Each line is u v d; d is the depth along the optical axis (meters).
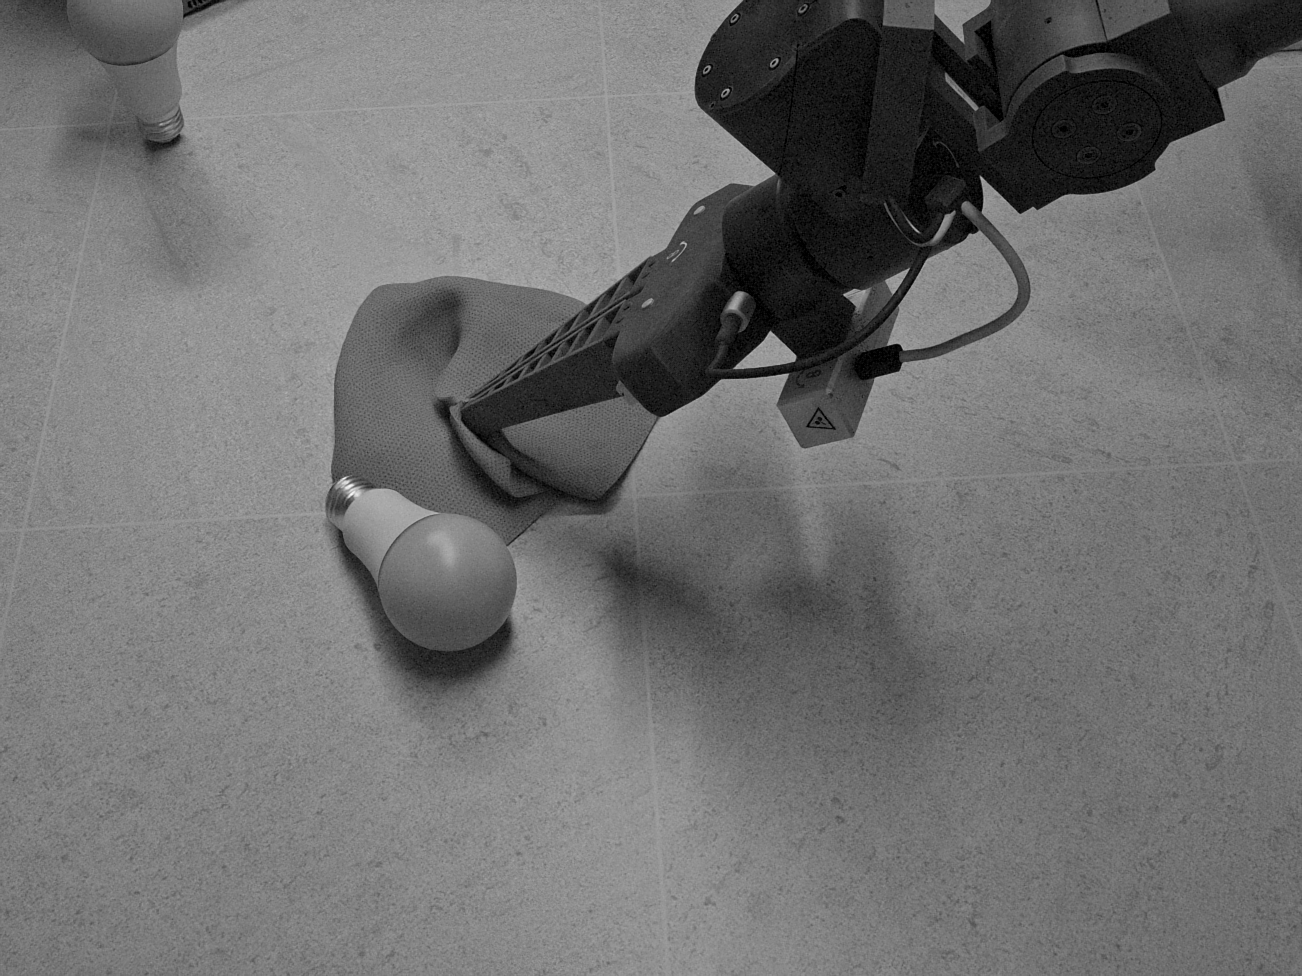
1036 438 0.781
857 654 0.710
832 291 0.618
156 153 0.915
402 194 0.891
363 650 0.715
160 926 0.639
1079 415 0.790
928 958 0.627
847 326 0.651
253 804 0.670
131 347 0.825
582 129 0.921
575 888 0.646
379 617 0.725
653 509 0.759
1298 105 0.927
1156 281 0.843
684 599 0.729
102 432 0.792
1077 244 0.860
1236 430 0.783
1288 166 0.896
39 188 0.899
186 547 0.750
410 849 0.657
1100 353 0.814
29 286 0.853
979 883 0.645
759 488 0.765
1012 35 0.543
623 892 0.645
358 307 0.840
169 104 0.888
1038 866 0.649
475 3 0.993
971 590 0.729
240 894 0.646
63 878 0.651
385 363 0.786
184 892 0.647
